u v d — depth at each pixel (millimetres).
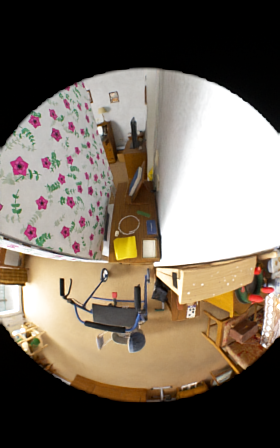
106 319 567
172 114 144
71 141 252
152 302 1102
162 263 549
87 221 477
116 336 786
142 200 671
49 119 98
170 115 157
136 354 796
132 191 622
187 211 192
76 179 360
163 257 513
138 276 1227
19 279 904
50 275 1203
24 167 105
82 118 238
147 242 571
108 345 846
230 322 557
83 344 810
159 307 1074
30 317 825
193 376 508
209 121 59
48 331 797
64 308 1022
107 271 1222
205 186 116
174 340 874
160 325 978
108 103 863
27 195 139
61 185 271
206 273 272
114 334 778
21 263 1046
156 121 304
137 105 993
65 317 965
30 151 103
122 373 616
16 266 994
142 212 650
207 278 273
